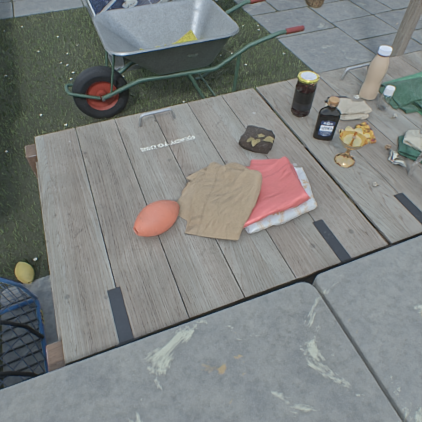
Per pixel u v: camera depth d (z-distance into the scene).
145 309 0.769
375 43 3.276
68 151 1.097
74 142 1.124
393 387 0.644
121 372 0.661
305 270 0.830
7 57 3.124
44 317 1.613
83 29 3.475
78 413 0.618
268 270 0.830
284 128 1.167
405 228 0.907
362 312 0.734
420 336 0.702
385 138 1.134
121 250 0.866
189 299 0.784
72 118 2.520
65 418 0.613
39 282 1.725
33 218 1.980
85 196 0.978
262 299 0.753
